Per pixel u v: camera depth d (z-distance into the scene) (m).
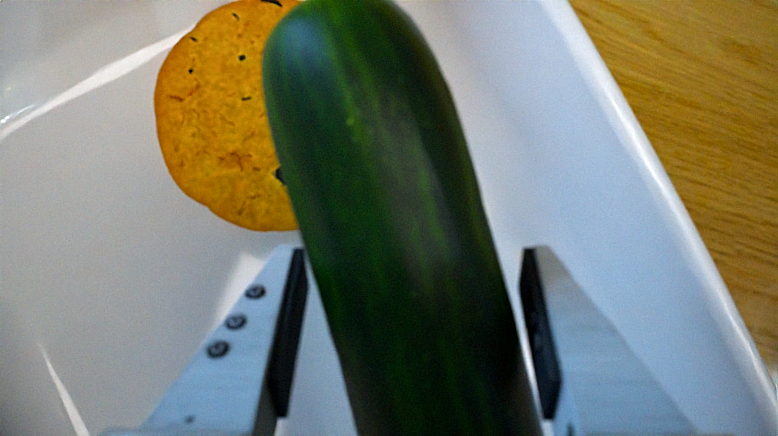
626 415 0.092
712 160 0.235
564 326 0.107
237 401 0.097
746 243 0.235
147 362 0.218
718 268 0.235
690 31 0.236
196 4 0.216
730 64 0.237
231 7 0.211
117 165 0.219
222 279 0.219
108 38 0.213
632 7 0.235
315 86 0.103
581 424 0.091
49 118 0.218
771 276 0.236
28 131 0.217
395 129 0.101
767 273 0.235
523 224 0.222
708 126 0.236
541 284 0.117
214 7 0.219
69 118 0.218
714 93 0.236
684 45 0.236
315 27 0.103
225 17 0.210
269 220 0.212
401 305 0.107
